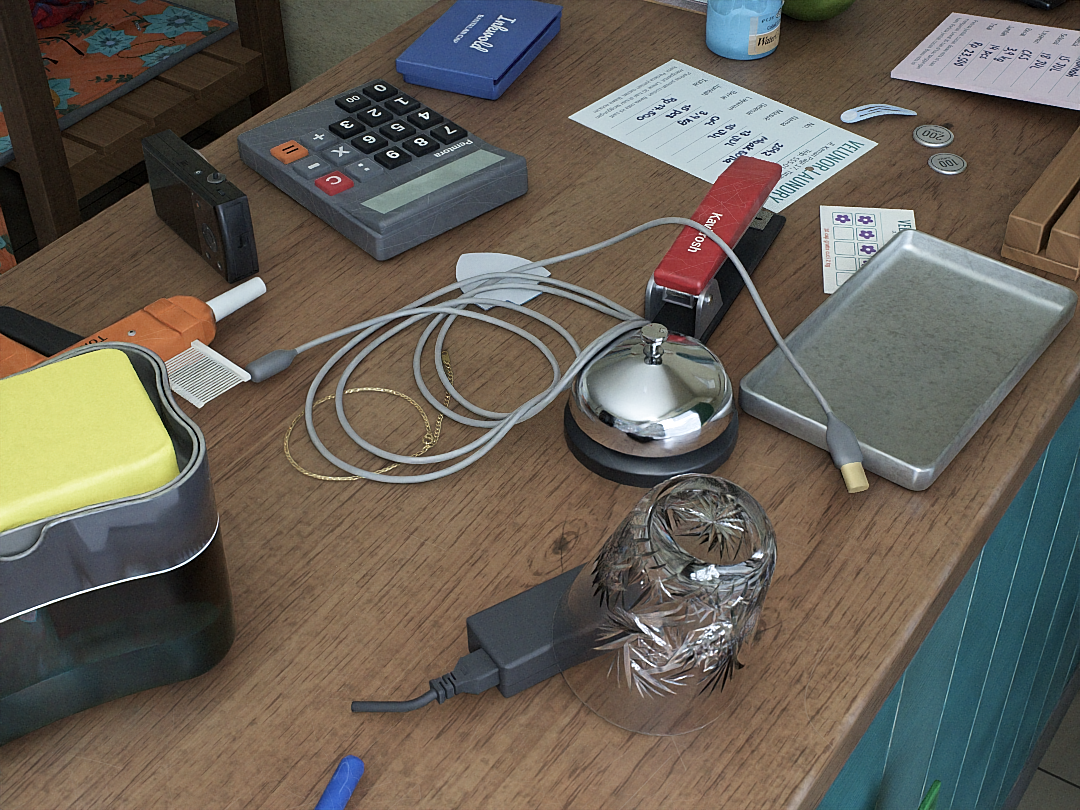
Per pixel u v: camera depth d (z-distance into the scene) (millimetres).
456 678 611
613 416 700
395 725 610
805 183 909
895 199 896
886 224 874
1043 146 939
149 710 617
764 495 707
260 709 617
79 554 555
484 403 760
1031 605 1065
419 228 857
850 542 683
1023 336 789
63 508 549
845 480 694
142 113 2232
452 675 613
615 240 837
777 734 603
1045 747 1567
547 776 590
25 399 583
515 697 619
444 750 600
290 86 2447
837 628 645
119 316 820
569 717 611
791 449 731
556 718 611
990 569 851
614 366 713
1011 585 946
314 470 725
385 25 2279
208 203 812
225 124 2624
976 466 720
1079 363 778
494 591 664
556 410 755
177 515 562
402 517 700
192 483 561
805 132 955
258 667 633
